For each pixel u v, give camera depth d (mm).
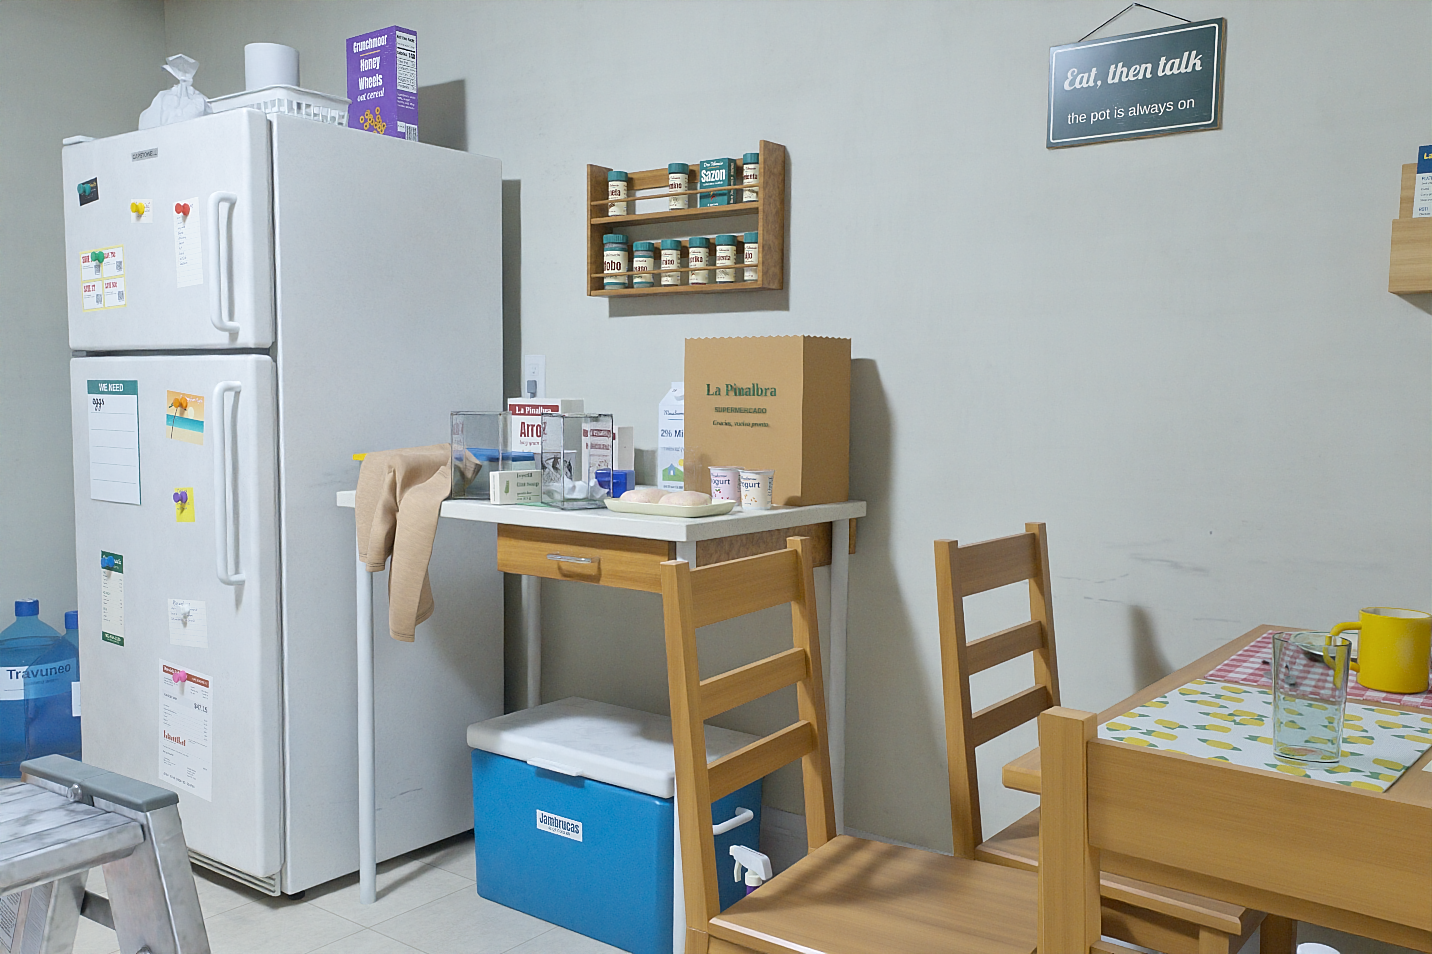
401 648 2883
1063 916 881
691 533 2083
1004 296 2361
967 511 2434
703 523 2108
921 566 2502
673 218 2776
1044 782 874
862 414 2564
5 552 3760
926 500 2487
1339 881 763
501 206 3052
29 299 3773
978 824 1876
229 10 3837
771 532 2380
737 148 2716
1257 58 2071
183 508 2723
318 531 2687
